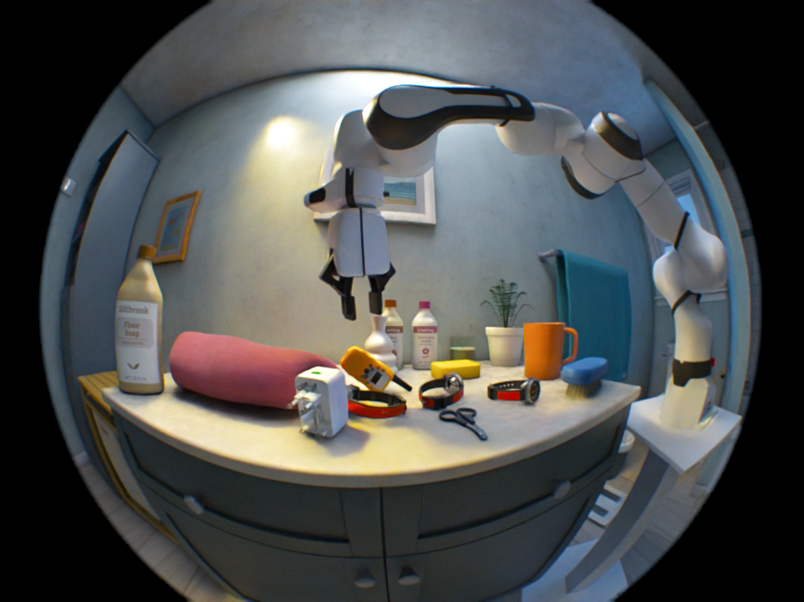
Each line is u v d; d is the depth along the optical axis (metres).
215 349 0.245
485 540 0.178
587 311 0.701
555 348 0.397
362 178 0.281
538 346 0.416
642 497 0.134
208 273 0.591
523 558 0.195
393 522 0.165
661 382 0.829
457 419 0.256
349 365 0.372
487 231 0.754
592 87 0.479
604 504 0.431
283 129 0.658
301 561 0.138
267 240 0.634
